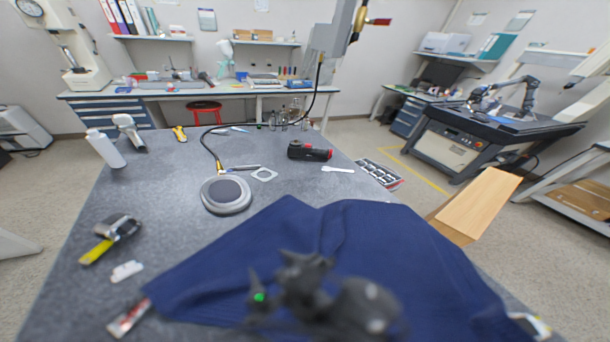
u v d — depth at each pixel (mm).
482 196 1066
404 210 654
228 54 2125
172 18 1945
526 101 1834
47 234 1433
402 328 186
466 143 1949
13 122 1981
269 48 2390
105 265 459
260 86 2081
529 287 1331
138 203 615
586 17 1812
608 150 1426
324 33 748
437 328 396
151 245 505
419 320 405
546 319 1183
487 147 1837
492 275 1384
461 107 2135
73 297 404
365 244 542
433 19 2708
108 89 1798
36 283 1175
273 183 731
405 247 542
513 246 1591
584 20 1824
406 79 3343
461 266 507
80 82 1633
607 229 1571
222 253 497
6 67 1866
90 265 451
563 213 1744
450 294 450
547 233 1722
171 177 724
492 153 1784
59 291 411
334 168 827
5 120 1948
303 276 256
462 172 2040
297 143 840
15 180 1855
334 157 905
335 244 510
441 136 2199
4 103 2057
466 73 2706
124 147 867
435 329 395
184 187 685
